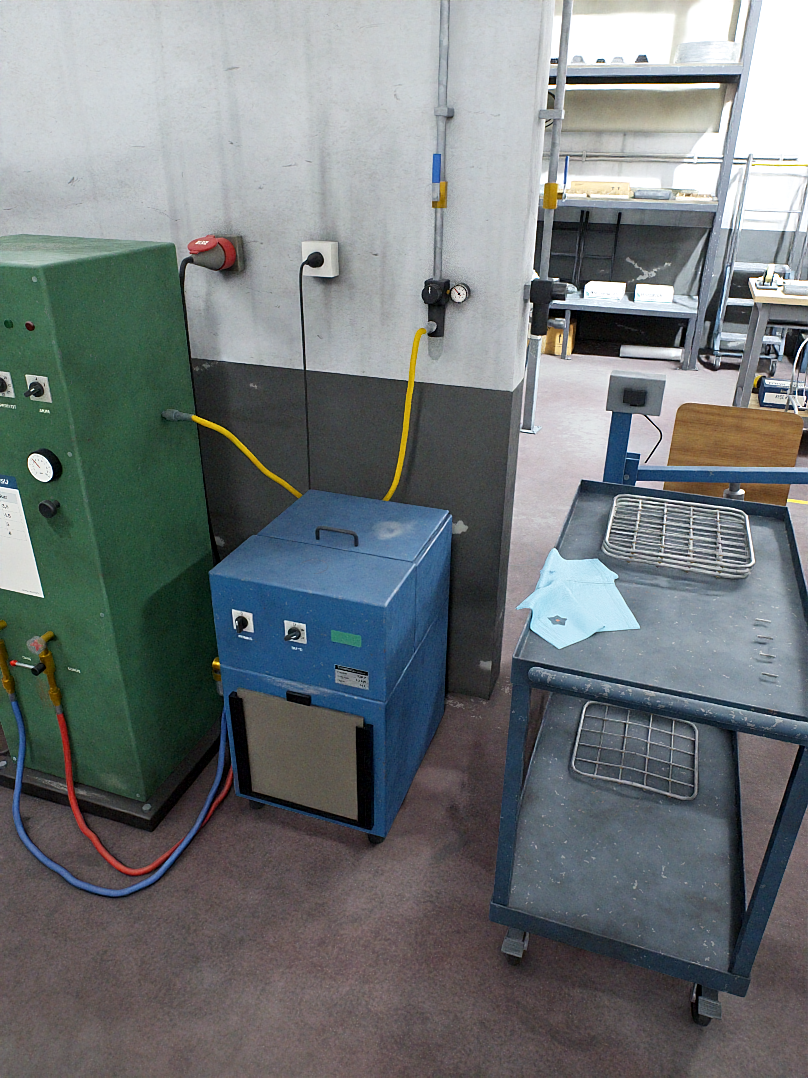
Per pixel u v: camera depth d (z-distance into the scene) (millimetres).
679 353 6417
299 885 1824
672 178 6418
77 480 1569
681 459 2663
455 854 1911
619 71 5505
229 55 1855
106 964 1641
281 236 2008
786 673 1319
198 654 2104
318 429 2222
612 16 6195
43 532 1667
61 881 1824
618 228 6657
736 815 1832
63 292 1437
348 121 1832
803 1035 1530
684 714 1114
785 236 6337
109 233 2166
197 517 1990
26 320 1437
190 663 2072
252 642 1746
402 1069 1463
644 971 1645
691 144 6272
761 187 6244
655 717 2147
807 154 6053
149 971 1629
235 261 2048
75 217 2179
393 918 1749
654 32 6152
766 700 1253
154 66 1924
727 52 5368
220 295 2138
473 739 2284
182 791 2062
